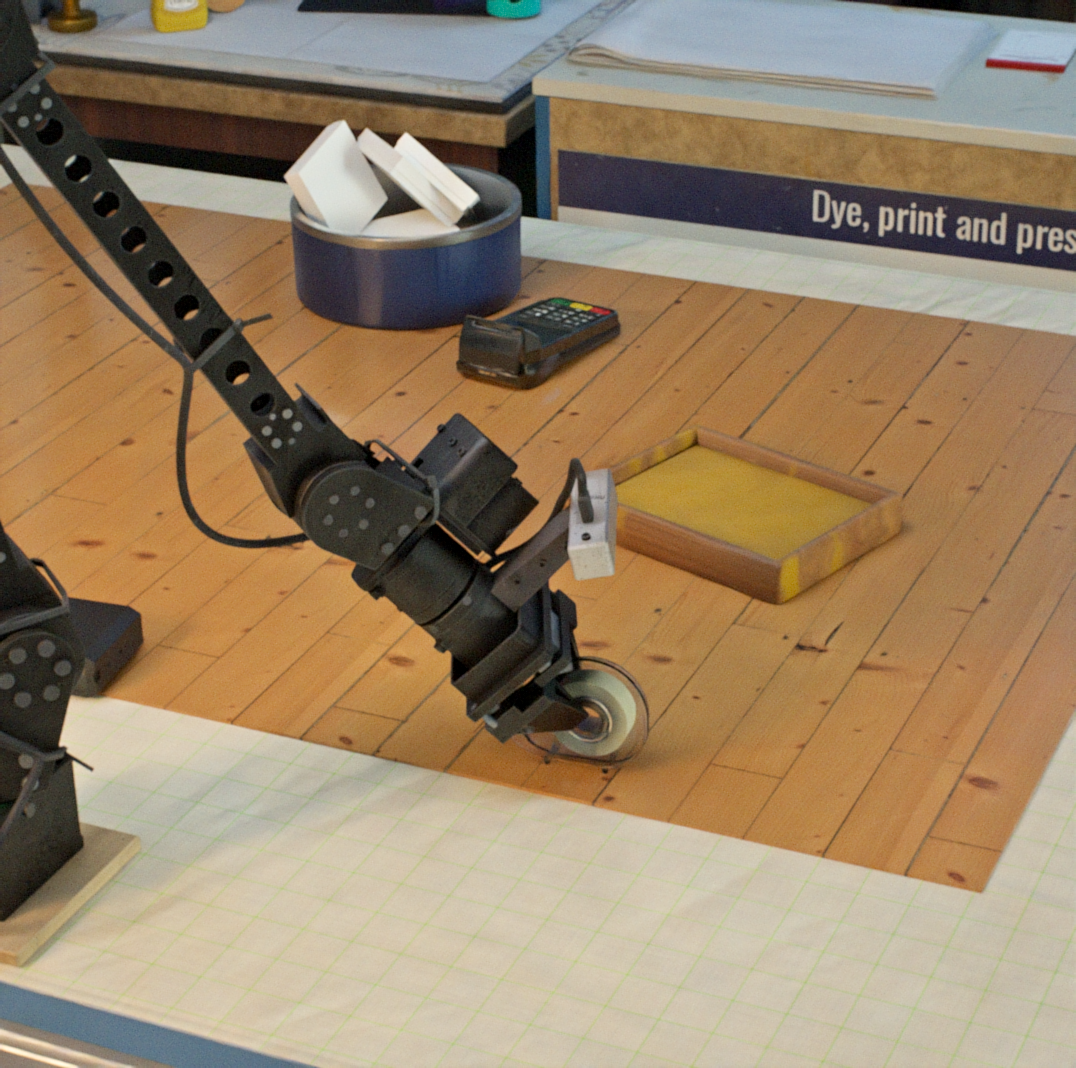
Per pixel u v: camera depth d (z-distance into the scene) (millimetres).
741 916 1617
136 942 1601
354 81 3228
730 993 1548
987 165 2925
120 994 1555
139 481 2168
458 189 2482
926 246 2984
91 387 2340
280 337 2437
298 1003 1545
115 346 2422
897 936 1597
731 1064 1490
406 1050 1505
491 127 3161
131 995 1554
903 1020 1524
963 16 3294
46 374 2367
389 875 1661
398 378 2349
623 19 3213
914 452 2199
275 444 1603
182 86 3302
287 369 2370
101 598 1988
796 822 1704
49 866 1640
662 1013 1532
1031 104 2976
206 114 3337
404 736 1805
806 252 3043
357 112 3223
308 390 2328
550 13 3469
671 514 2051
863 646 1908
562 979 1563
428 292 2428
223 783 1760
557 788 1744
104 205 1528
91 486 2161
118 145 3743
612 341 2418
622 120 3071
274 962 1581
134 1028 1541
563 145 3114
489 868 1667
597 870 1663
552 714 1718
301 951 1591
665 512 2054
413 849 1687
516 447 2217
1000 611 1952
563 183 3125
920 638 1918
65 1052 1604
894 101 2992
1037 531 2067
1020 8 5590
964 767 1761
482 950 1589
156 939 1604
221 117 3330
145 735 1816
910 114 2950
